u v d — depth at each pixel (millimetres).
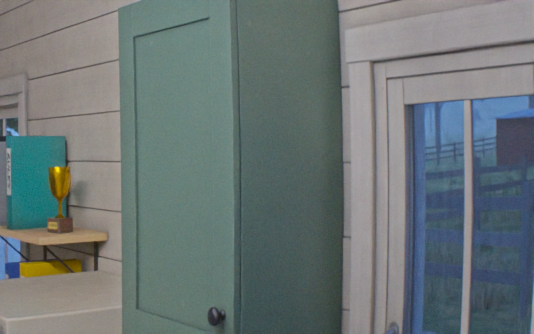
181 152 1710
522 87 1216
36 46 3220
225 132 1550
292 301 1586
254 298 1542
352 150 1612
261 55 1563
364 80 1577
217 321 1527
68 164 2953
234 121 1531
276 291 1568
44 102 3148
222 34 1556
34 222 2860
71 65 2922
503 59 1255
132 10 1885
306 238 1606
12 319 1858
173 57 1737
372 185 1559
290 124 1592
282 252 1576
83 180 2840
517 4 1202
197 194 1653
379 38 1531
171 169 1746
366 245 1568
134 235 1879
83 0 2829
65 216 2918
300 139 1603
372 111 1564
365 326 1561
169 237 1752
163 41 1774
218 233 1570
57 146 2910
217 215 1574
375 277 1561
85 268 2821
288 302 1582
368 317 1554
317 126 1626
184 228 1698
